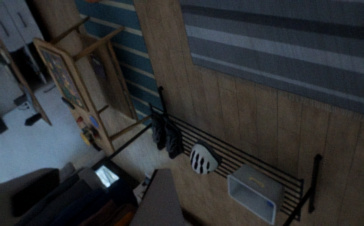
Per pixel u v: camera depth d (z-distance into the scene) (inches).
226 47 61.34
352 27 42.16
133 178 165.66
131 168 160.84
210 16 59.62
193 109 84.01
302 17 46.45
